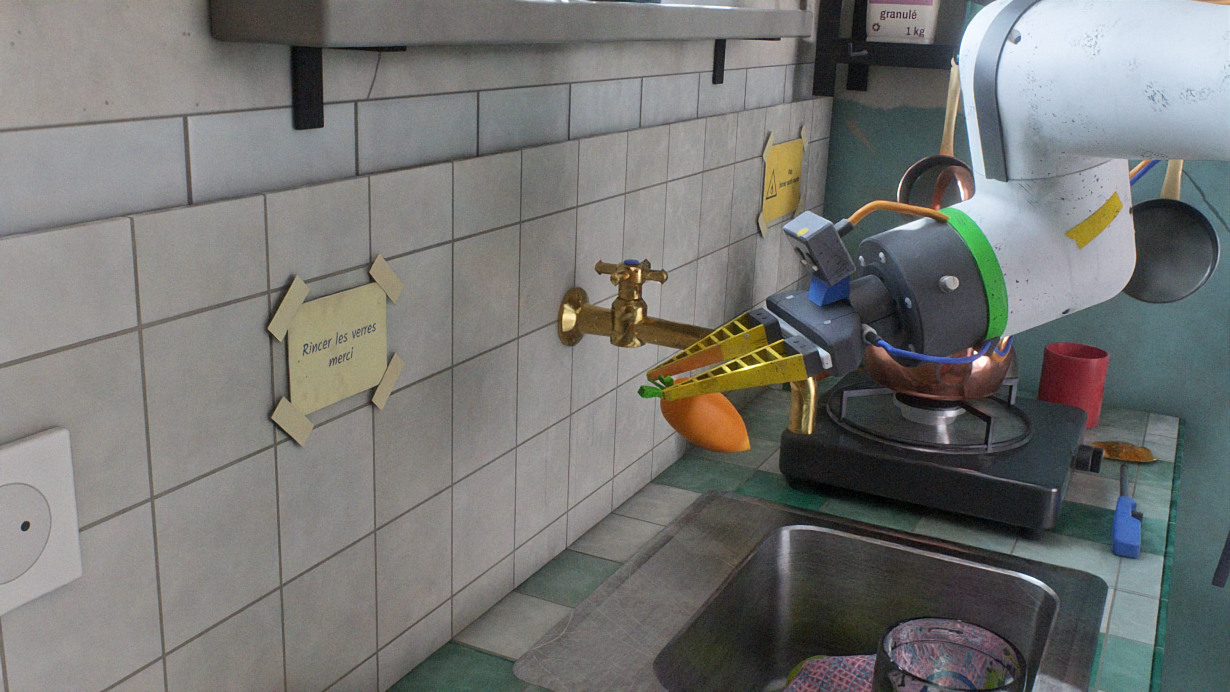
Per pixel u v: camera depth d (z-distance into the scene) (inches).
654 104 47.76
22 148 22.47
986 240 32.25
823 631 49.09
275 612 30.64
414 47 32.92
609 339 46.33
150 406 25.72
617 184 44.78
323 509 31.76
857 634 48.44
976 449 50.26
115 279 24.34
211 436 27.54
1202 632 66.43
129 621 26.16
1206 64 26.18
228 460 28.18
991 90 31.42
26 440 22.71
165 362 25.91
